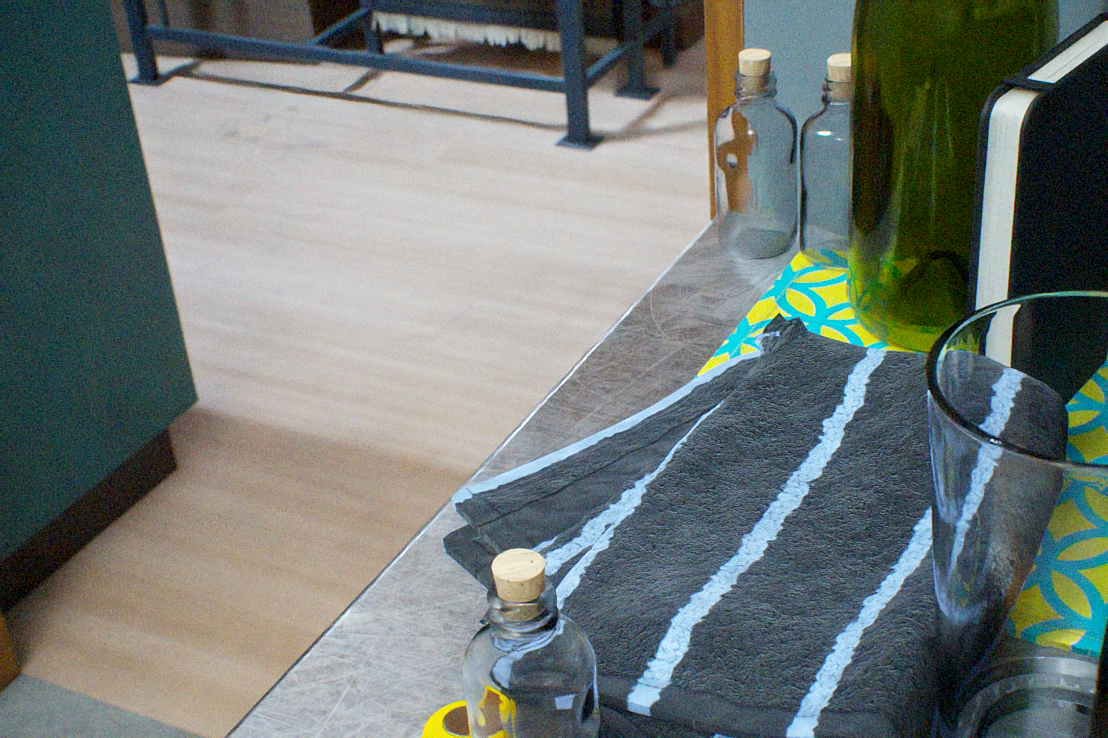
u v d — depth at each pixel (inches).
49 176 81.91
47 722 79.32
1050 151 24.30
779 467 24.87
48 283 83.28
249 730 22.99
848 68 30.48
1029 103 23.66
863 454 24.74
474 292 111.46
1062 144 24.57
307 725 22.99
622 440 27.46
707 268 33.04
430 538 26.33
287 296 112.88
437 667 23.79
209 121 139.32
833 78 30.71
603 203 121.19
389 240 118.73
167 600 86.39
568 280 111.91
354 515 91.42
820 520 23.73
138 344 90.09
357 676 23.75
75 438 87.19
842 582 22.64
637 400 29.23
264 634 83.56
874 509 23.65
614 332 31.23
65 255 83.94
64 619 85.70
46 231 82.46
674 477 24.76
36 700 80.68
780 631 21.70
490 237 117.98
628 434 27.59
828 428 25.39
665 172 124.77
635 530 24.01
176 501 93.75
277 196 126.17
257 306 112.01
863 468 24.48
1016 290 24.85
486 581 25.09
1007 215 24.37
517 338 106.03
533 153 129.31
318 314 110.49
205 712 79.11
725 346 30.27
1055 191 24.89
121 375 89.38
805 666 21.06
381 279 113.93
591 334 105.78
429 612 24.82
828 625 21.75
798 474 24.69
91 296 86.16
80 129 83.14
